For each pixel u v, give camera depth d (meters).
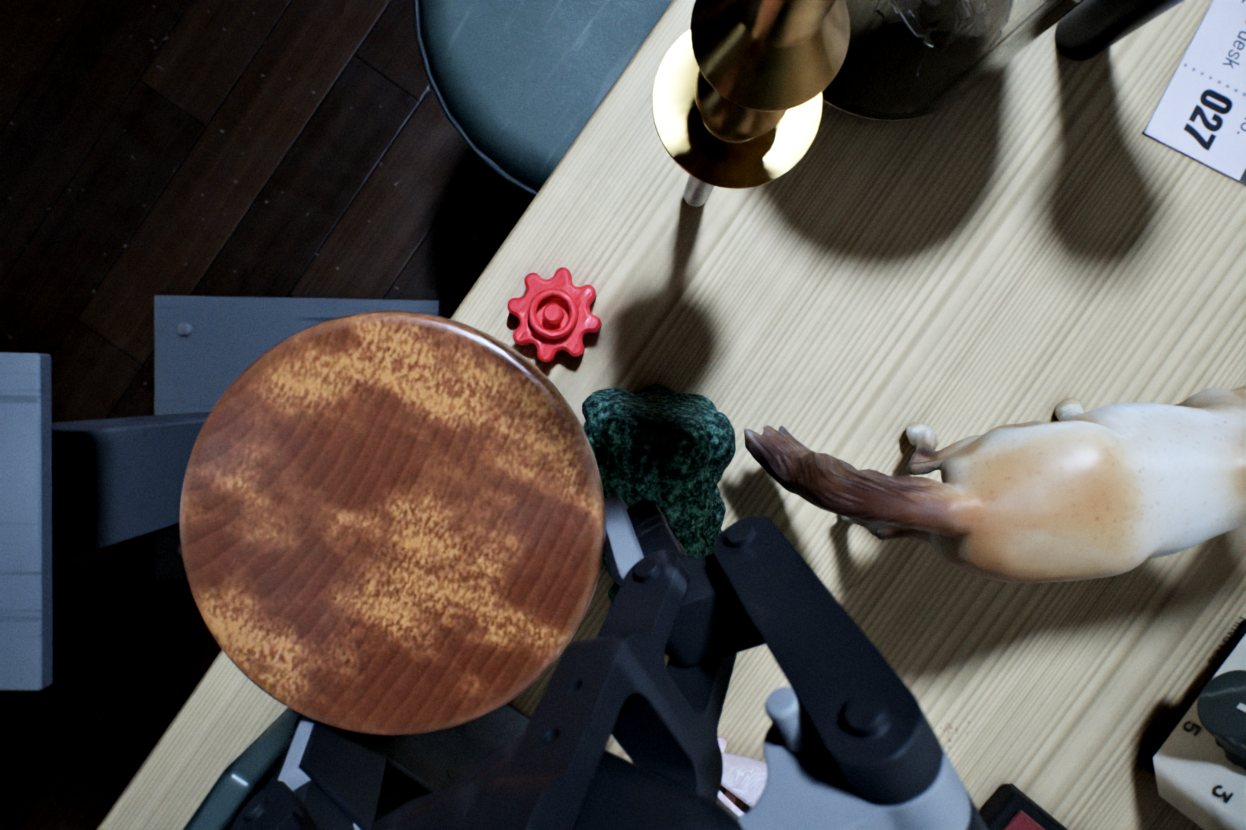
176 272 1.111
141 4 1.095
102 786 1.140
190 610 1.130
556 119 0.578
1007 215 0.337
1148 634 0.345
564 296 0.319
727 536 0.132
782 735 0.097
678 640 0.138
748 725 0.346
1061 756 0.347
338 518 0.155
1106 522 0.214
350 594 0.156
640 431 0.281
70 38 1.097
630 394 0.308
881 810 0.086
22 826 1.142
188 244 1.109
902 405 0.340
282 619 0.156
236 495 0.155
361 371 0.154
